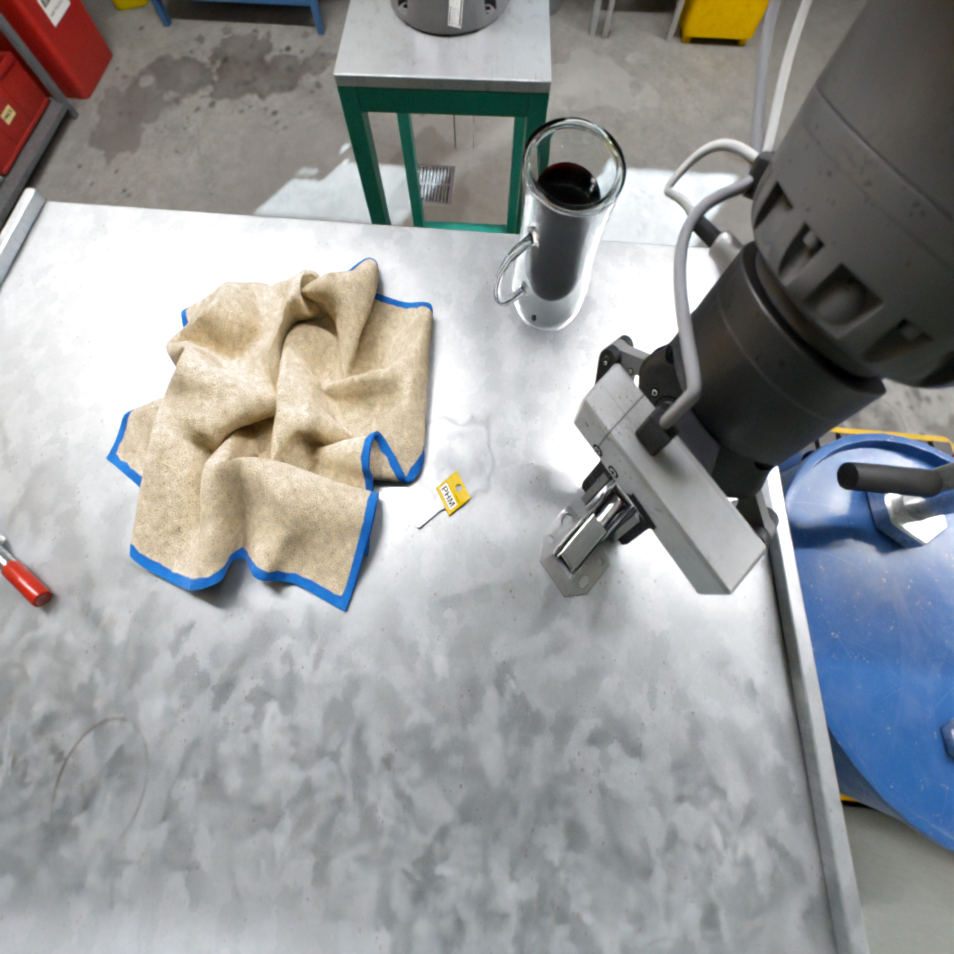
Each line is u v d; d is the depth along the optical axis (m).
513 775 0.254
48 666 0.276
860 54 0.110
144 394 0.342
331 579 0.289
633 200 1.650
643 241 1.581
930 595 0.479
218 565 0.275
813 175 0.120
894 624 0.469
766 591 0.287
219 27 2.048
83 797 0.252
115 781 0.255
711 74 1.898
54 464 0.322
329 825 0.246
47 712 0.267
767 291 0.150
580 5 2.082
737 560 0.150
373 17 0.668
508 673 0.272
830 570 0.489
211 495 0.269
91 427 0.332
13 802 0.251
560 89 1.873
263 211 1.648
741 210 1.627
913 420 1.330
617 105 1.835
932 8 0.093
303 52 1.977
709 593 0.161
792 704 0.265
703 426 0.181
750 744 0.258
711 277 0.376
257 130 1.802
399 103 0.655
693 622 0.281
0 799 0.252
